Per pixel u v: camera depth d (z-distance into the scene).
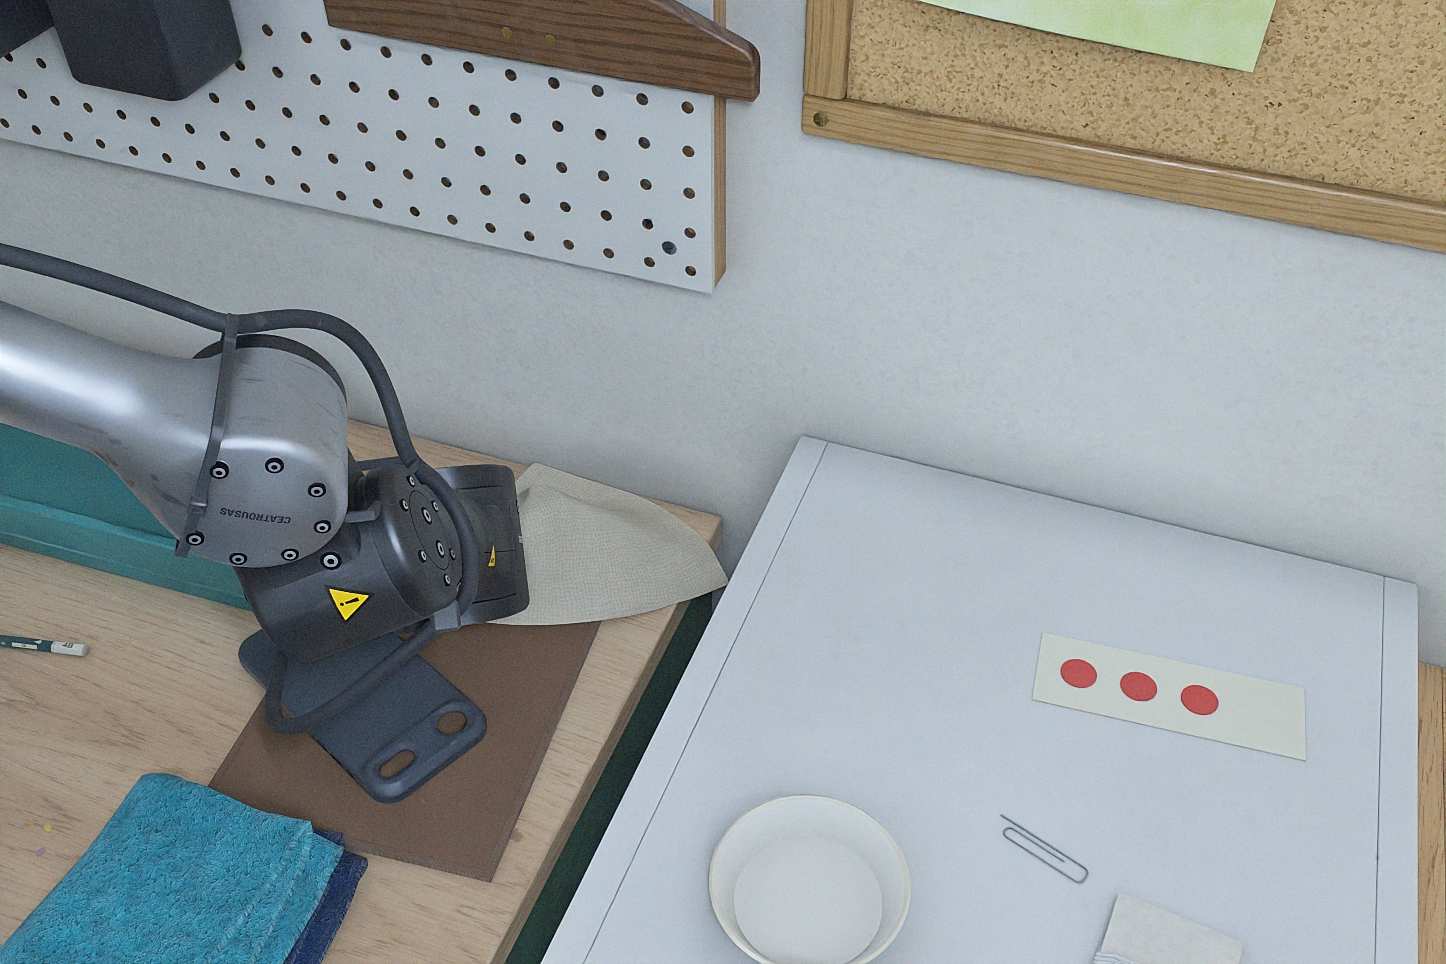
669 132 0.719
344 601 0.545
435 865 0.734
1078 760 0.682
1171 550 0.787
